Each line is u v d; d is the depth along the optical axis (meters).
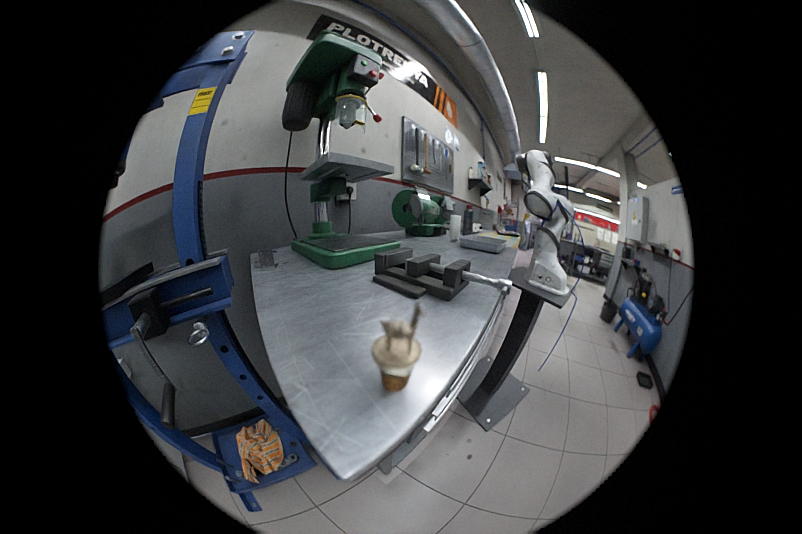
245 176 0.381
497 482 0.230
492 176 2.760
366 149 0.726
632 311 0.547
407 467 0.412
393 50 0.500
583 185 2.928
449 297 0.206
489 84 0.824
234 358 0.236
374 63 0.231
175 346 0.212
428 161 1.093
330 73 0.254
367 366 0.112
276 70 0.223
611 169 1.147
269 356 0.105
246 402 0.466
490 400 0.728
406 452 0.411
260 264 0.292
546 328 1.302
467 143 1.607
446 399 0.224
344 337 0.142
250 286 0.497
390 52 0.499
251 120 0.296
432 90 0.918
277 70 0.226
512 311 1.697
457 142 1.405
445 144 1.214
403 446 0.440
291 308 0.180
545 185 0.427
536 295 0.457
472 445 0.484
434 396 0.088
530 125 1.838
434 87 0.923
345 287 0.245
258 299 0.190
